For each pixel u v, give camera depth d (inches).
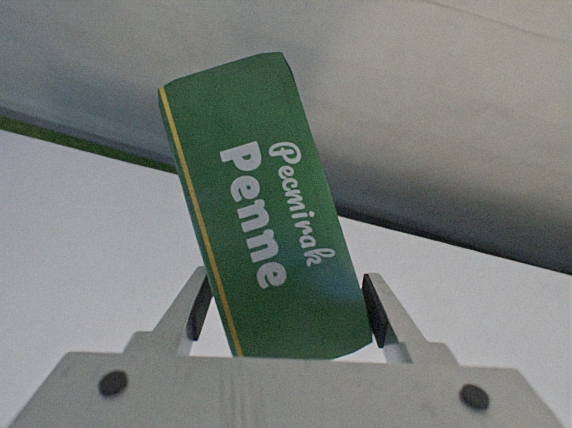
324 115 23.05
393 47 14.94
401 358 4.05
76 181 16.73
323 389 3.09
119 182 16.84
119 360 3.32
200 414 2.82
